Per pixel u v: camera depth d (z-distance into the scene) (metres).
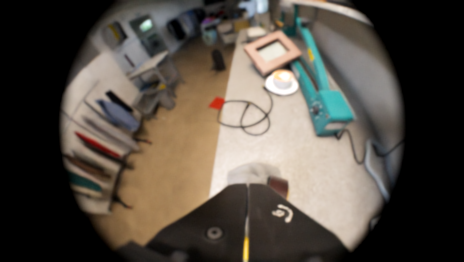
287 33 0.868
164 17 3.432
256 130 0.412
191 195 1.145
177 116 1.904
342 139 0.313
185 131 1.674
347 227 0.168
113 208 1.125
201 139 1.534
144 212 1.077
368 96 0.312
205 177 1.237
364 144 0.275
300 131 0.371
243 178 0.158
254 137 0.398
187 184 1.225
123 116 1.264
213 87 2.132
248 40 0.820
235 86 0.575
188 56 3.631
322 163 0.295
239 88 0.560
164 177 1.323
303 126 0.378
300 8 0.702
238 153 0.378
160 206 1.110
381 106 0.244
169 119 1.913
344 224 0.177
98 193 0.721
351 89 0.423
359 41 0.275
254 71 0.621
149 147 1.662
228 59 2.715
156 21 3.095
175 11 3.981
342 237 0.157
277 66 0.501
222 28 2.488
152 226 0.967
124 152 1.593
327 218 0.207
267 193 0.065
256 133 0.405
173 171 1.349
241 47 0.877
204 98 2.003
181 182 1.250
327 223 0.199
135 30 5.283
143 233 0.910
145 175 1.387
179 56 3.957
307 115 0.398
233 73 0.651
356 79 0.372
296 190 0.277
